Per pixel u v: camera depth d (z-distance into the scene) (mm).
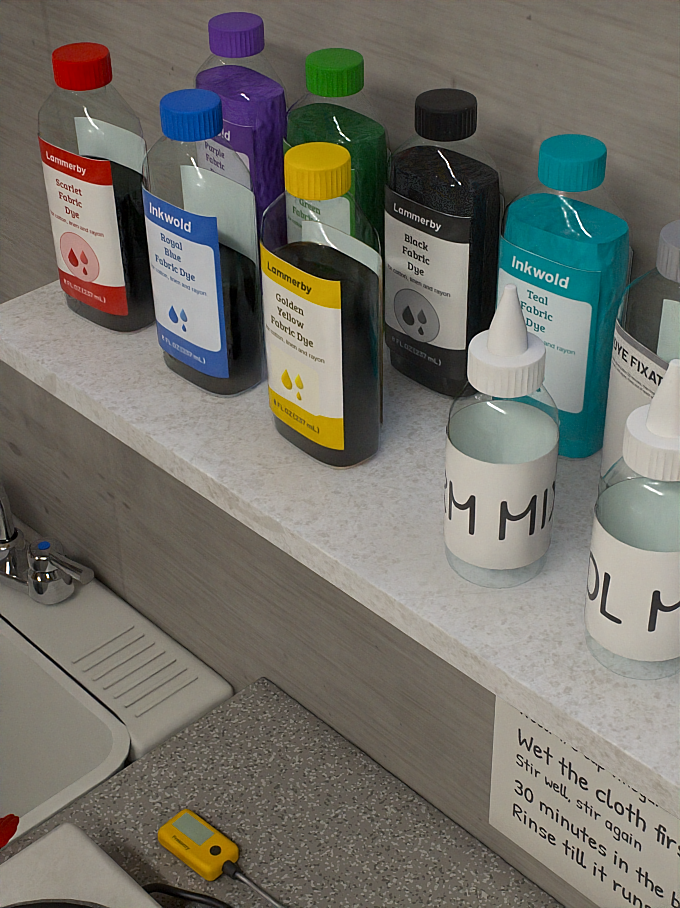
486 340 652
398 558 720
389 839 1159
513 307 632
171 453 797
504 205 777
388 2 849
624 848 1022
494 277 795
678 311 688
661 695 642
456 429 693
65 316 913
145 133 1089
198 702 1339
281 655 1274
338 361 734
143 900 1024
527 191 831
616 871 1041
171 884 1129
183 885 1128
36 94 1180
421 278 795
